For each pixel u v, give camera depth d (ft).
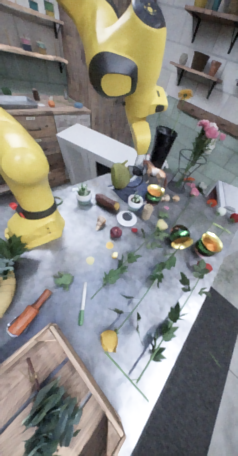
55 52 4.664
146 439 2.859
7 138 0.946
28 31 4.192
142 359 1.376
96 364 1.282
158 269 1.921
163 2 4.647
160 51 0.940
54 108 4.719
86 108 5.458
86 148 4.527
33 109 4.291
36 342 1.223
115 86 1.039
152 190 2.768
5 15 3.773
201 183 6.463
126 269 1.893
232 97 4.695
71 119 5.140
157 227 2.344
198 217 2.936
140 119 1.508
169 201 3.041
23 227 1.631
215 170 6.114
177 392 3.373
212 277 2.128
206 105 5.233
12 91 4.719
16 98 4.348
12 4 3.493
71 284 1.631
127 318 1.453
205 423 3.179
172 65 5.299
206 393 3.483
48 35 4.509
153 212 2.709
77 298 1.561
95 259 1.878
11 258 1.461
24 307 1.409
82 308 1.480
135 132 1.456
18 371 1.136
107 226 2.255
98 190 2.729
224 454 2.983
